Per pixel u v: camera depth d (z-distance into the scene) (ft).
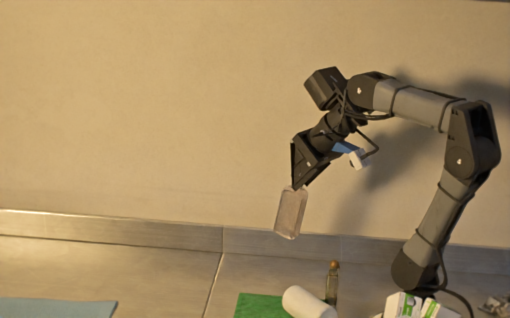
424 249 6.825
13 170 8.250
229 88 7.940
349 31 7.752
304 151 7.209
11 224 8.152
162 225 8.059
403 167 8.007
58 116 8.103
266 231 8.009
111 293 7.357
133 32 7.877
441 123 6.565
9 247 7.979
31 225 8.141
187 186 8.178
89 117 8.086
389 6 7.680
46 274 7.583
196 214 8.236
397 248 7.967
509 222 8.064
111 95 8.025
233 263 7.917
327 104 7.168
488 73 7.760
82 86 8.022
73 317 6.976
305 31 7.777
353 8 7.704
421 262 6.849
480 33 7.684
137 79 7.975
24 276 7.535
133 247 8.094
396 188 8.057
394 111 6.793
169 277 7.639
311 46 7.804
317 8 7.723
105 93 8.024
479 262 7.948
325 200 8.124
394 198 8.081
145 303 7.243
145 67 7.944
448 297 7.568
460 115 6.410
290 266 7.919
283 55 7.839
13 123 8.146
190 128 8.050
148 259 7.906
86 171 8.207
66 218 8.103
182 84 7.959
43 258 7.829
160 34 7.866
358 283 7.707
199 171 8.137
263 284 7.611
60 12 7.877
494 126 6.586
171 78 7.952
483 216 8.067
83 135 8.130
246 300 7.330
